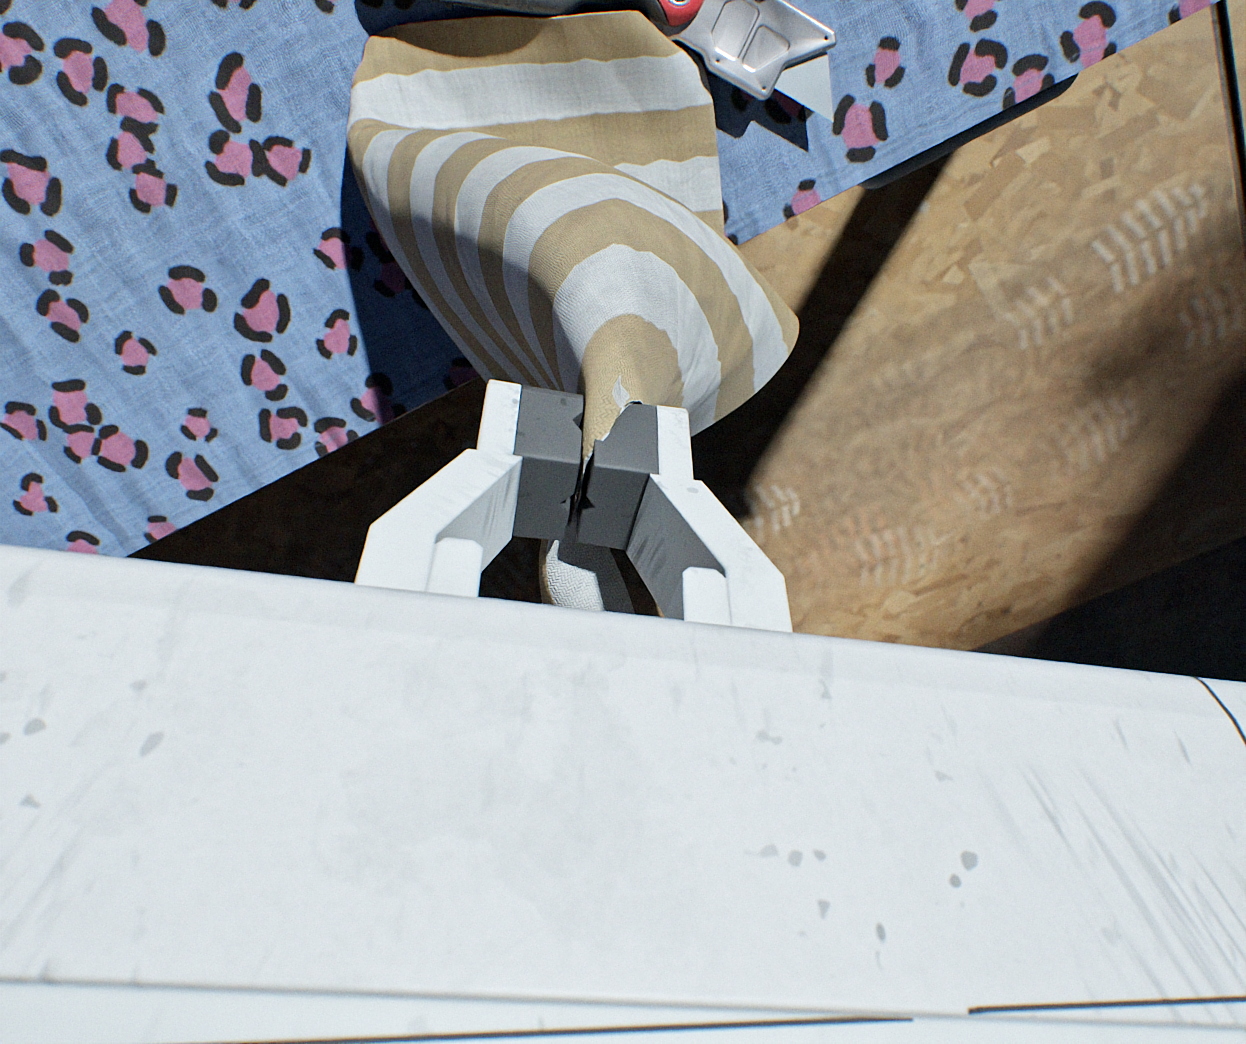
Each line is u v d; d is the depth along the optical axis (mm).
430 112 290
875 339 1196
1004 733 89
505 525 122
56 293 312
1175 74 1071
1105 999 73
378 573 96
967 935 74
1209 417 1282
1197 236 1161
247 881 66
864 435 1259
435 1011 65
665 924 70
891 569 1363
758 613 103
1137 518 1352
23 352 320
